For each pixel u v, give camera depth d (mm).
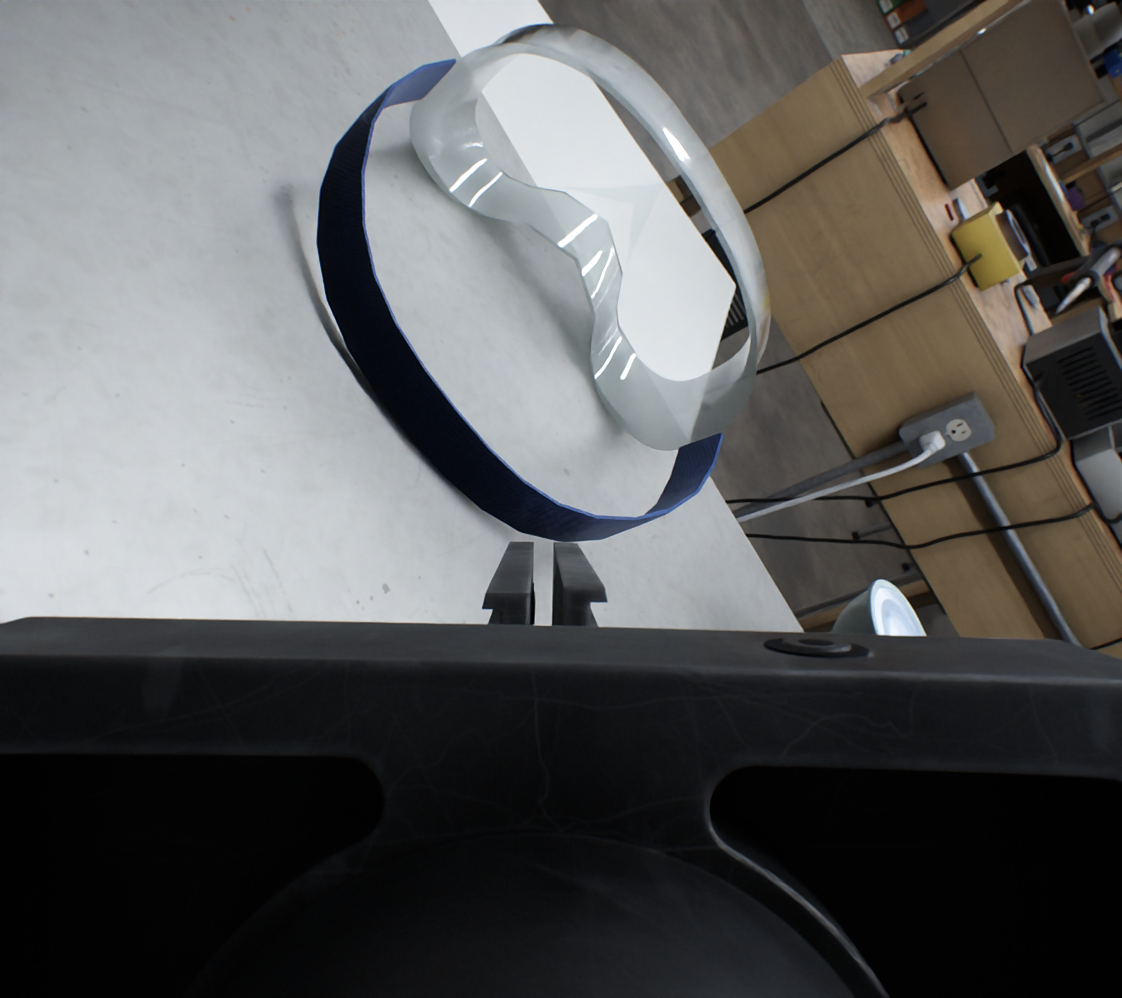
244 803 82
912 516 1535
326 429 259
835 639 83
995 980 83
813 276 1457
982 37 1494
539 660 70
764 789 82
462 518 287
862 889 82
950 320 1398
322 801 82
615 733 69
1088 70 1457
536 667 69
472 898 58
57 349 209
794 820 82
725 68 4130
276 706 68
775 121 1397
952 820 83
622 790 69
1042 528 1456
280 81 304
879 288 1423
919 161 1495
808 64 5480
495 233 368
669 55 3609
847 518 3140
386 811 68
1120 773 69
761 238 1468
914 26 8905
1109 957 75
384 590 252
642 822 69
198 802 82
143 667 68
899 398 1472
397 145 340
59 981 81
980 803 83
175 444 222
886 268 1408
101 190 235
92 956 82
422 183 343
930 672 70
